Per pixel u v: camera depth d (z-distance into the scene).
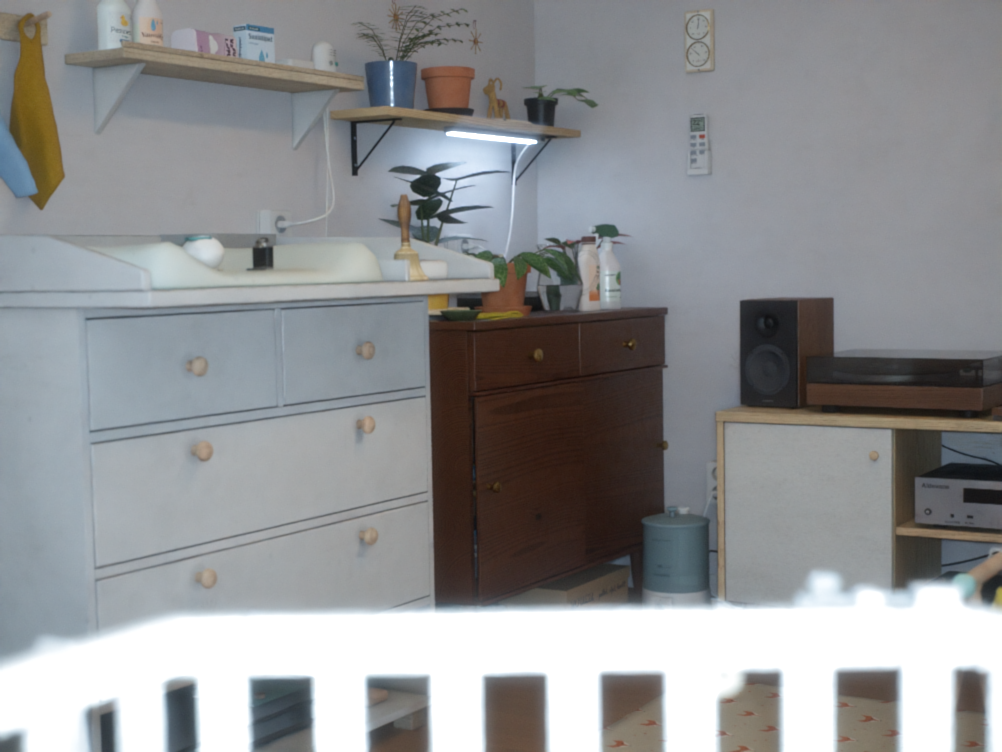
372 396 2.983
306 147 3.682
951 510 3.585
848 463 3.673
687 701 1.051
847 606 1.047
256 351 2.697
